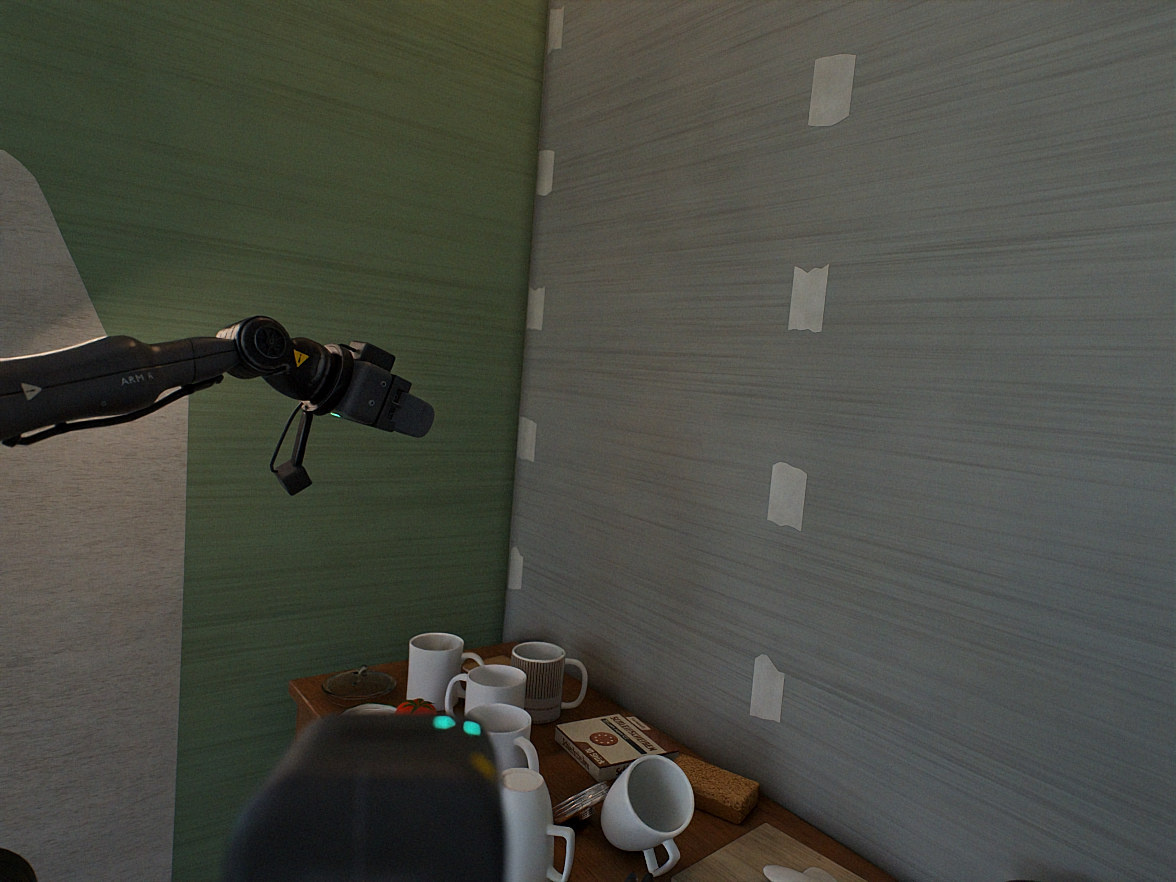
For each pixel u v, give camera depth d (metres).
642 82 1.229
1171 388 0.675
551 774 1.016
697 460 1.120
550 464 1.420
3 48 0.996
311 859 0.181
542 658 1.226
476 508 1.473
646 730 1.116
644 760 0.841
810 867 0.854
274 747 1.299
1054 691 0.744
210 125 1.137
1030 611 0.761
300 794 0.183
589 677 1.318
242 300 1.187
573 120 1.375
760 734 1.023
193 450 1.172
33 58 1.013
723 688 1.075
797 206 0.986
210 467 1.188
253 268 1.191
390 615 1.394
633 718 1.152
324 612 1.321
